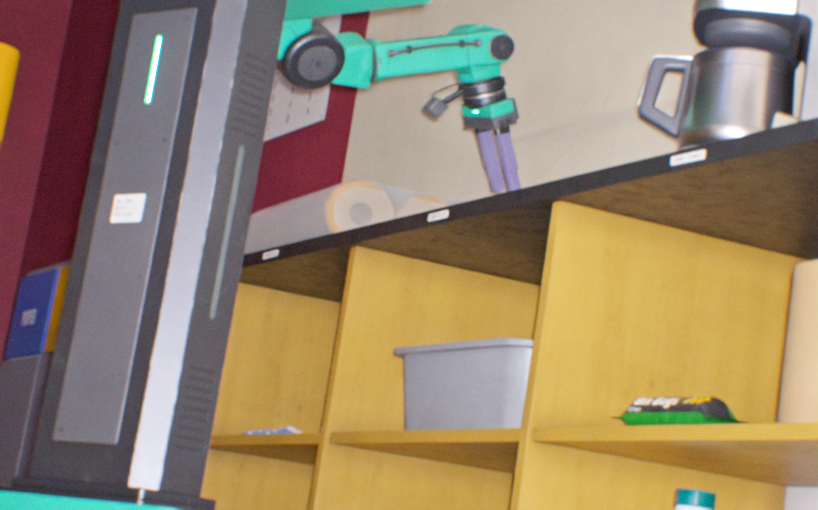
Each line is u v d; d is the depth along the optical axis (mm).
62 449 1941
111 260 1965
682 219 2440
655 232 2485
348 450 2901
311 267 3211
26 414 4372
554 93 3376
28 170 6327
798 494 2516
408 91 3921
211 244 1928
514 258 2876
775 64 2389
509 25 3589
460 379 2647
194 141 1937
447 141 3708
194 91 1953
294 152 4398
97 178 2016
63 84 6326
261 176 4549
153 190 1951
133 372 1904
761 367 2541
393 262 2972
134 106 2004
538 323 2401
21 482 1963
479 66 2674
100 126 2034
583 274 2426
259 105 1984
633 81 3150
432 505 2959
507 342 2532
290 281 3399
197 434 1911
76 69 6226
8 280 6256
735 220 2405
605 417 2418
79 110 6086
